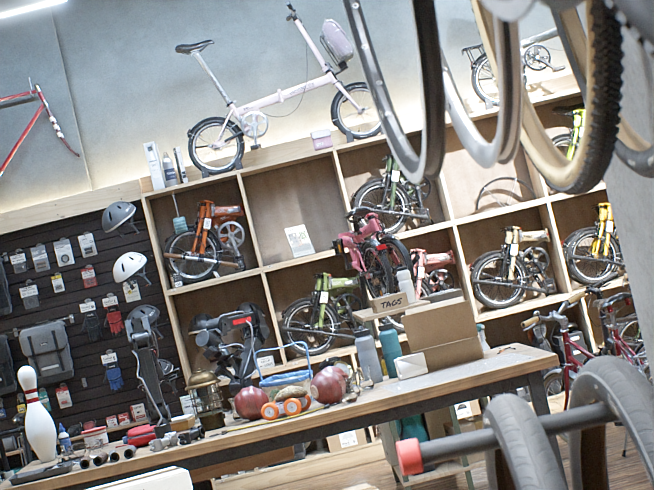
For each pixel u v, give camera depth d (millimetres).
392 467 8788
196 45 10053
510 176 10440
